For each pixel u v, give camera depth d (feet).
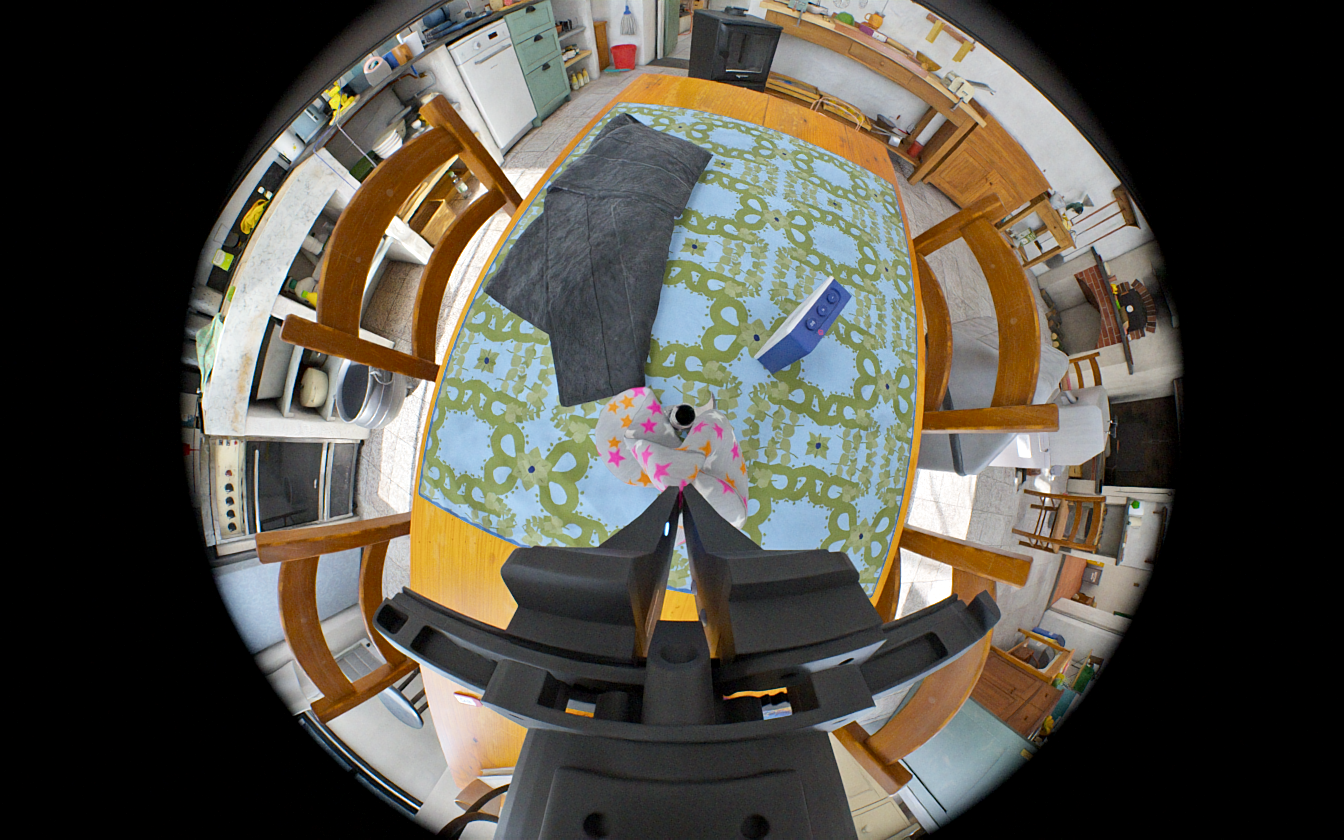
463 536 0.652
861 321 0.840
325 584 1.465
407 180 0.639
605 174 0.757
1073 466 3.792
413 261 3.283
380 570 0.839
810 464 0.757
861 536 0.734
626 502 0.710
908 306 0.875
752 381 0.779
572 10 2.212
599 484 0.712
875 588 0.708
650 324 0.741
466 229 1.109
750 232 0.858
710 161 0.909
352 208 0.454
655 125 0.937
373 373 2.151
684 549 0.701
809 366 0.799
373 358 0.719
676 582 0.684
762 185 0.904
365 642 1.710
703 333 0.790
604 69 4.648
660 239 0.757
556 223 0.768
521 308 0.739
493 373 0.732
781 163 0.942
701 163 0.823
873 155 1.054
